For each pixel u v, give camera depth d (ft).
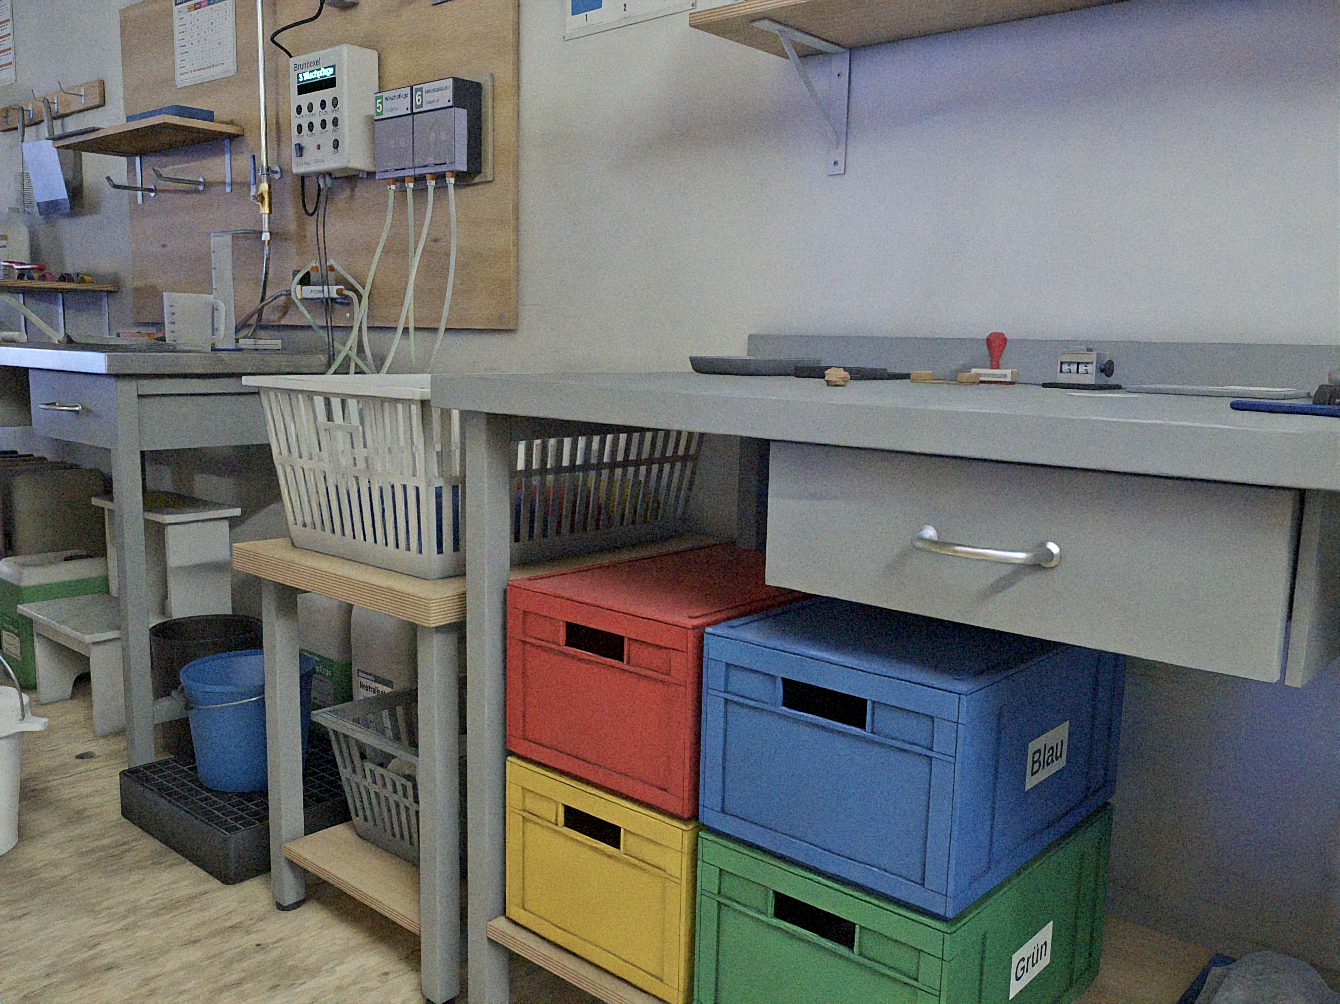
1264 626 2.699
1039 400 3.578
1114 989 4.442
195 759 7.382
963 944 3.483
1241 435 2.599
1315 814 4.559
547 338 7.222
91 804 7.356
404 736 7.173
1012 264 5.156
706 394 3.626
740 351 6.223
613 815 4.325
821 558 3.516
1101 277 4.900
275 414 5.591
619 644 5.127
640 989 4.368
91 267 11.541
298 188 8.809
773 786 3.813
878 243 5.596
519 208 7.271
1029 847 3.787
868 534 3.396
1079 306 4.976
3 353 7.993
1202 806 4.847
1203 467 2.660
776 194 5.962
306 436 5.828
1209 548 2.763
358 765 5.869
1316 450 2.502
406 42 7.758
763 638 3.801
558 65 6.913
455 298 7.692
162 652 8.056
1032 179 5.056
